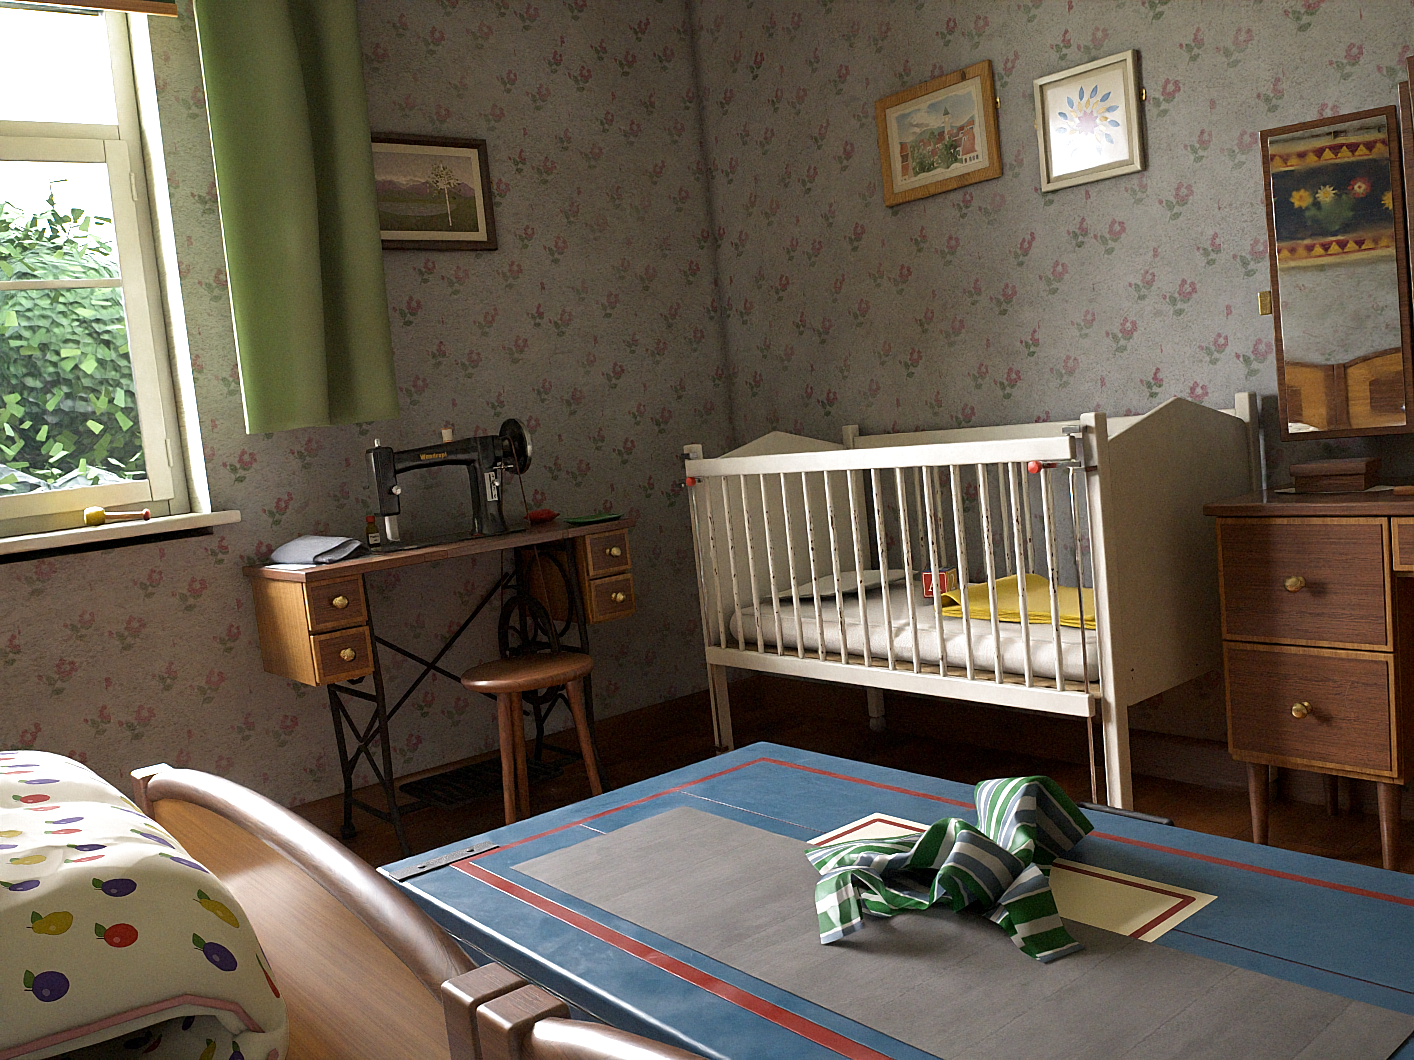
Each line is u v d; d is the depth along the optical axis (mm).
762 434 3959
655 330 3858
